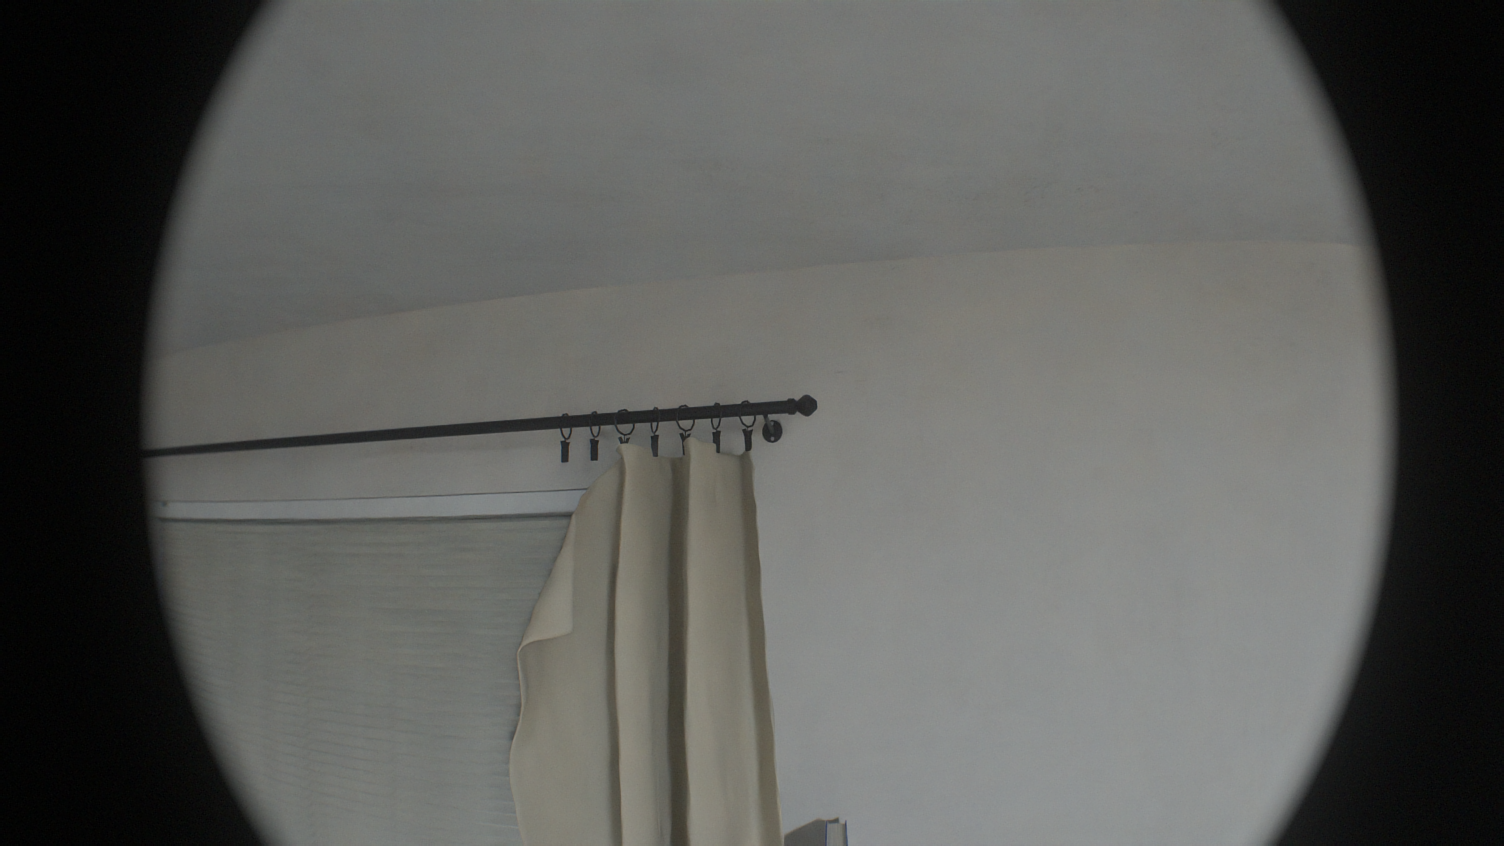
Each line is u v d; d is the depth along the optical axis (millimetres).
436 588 1008
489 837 910
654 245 905
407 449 1014
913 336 946
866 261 981
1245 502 827
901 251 952
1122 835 755
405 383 1043
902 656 848
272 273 884
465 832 910
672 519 887
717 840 703
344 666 987
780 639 873
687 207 812
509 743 942
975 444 898
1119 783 771
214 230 735
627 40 536
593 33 524
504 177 722
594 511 851
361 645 992
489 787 914
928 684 835
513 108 608
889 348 946
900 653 849
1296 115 598
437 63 535
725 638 800
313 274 905
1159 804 756
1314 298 874
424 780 938
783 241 909
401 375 1048
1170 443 861
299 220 755
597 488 852
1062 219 864
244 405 1088
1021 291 940
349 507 1014
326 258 862
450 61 536
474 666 965
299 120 573
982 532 870
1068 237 915
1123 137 677
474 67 547
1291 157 679
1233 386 865
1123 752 780
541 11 495
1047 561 850
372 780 939
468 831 902
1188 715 777
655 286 1020
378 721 969
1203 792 750
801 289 986
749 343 977
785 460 928
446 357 1043
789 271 995
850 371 946
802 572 889
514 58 543
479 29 504
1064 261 942
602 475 862
